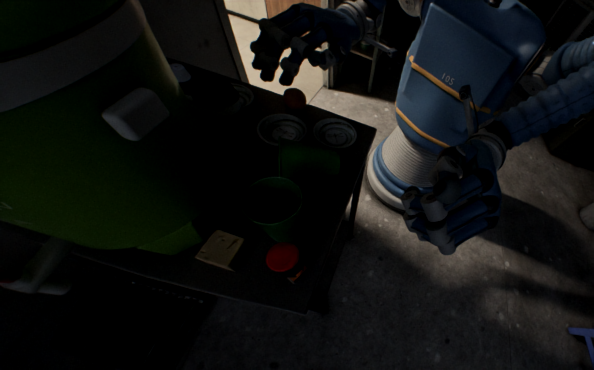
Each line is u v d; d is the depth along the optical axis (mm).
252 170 365
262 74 363
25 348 327
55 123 106
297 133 433
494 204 255
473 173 250
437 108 862
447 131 919
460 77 749
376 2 495
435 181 219
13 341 308
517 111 390
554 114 361
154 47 159
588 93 330
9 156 96
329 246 352
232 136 364
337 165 387
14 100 85
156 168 184
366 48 1670
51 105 100
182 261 273
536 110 371
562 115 363
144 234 215
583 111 359
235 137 369
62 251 177
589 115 2040
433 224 250
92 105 120
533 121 376
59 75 97
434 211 232
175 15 459
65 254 181
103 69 118
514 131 398
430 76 800
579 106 345
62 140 114
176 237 252
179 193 221
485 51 654
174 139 193
